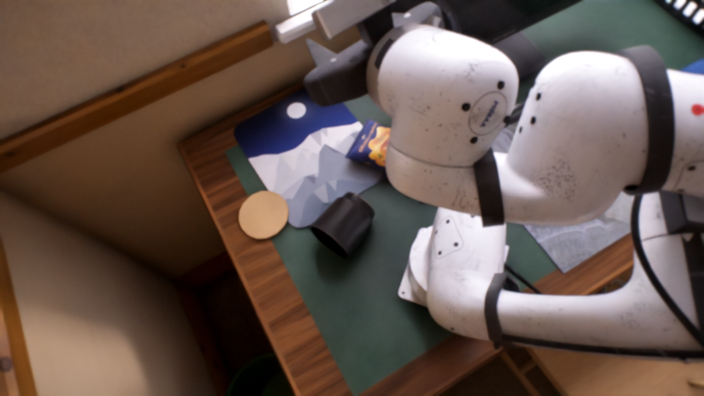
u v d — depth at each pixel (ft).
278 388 4.490
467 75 0.879
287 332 2.325
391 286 2.386
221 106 2.908
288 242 2.535
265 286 2.438
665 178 0.927
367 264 2.447
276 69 2.895
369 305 2.352
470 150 0.976
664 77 0.859
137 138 2.758
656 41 2.948
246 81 2.843
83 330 2.553
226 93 2.837
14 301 2.098
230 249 2.544
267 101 2.975
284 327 2.337
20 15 1.885
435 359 2.218
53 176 2.663
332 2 1.103
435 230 1.637
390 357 2.235
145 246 3.791
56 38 2.033
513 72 0.929
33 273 2.394
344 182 2.660
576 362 3.049
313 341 2.296
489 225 1.055
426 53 0.938
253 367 3.923
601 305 1.154
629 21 3.036
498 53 0.932
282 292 2.417
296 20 2.589
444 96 0.896
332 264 2.461
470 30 2.453
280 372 4.552
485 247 1.492
